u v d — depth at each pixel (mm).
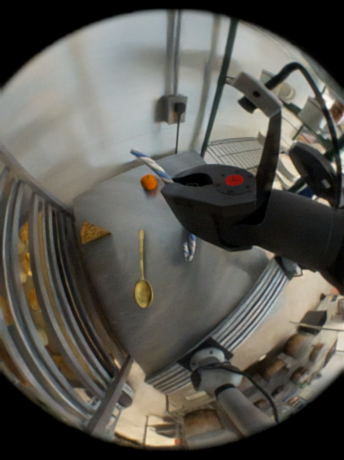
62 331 229
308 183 168
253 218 111
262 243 109
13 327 90
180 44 109
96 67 125
